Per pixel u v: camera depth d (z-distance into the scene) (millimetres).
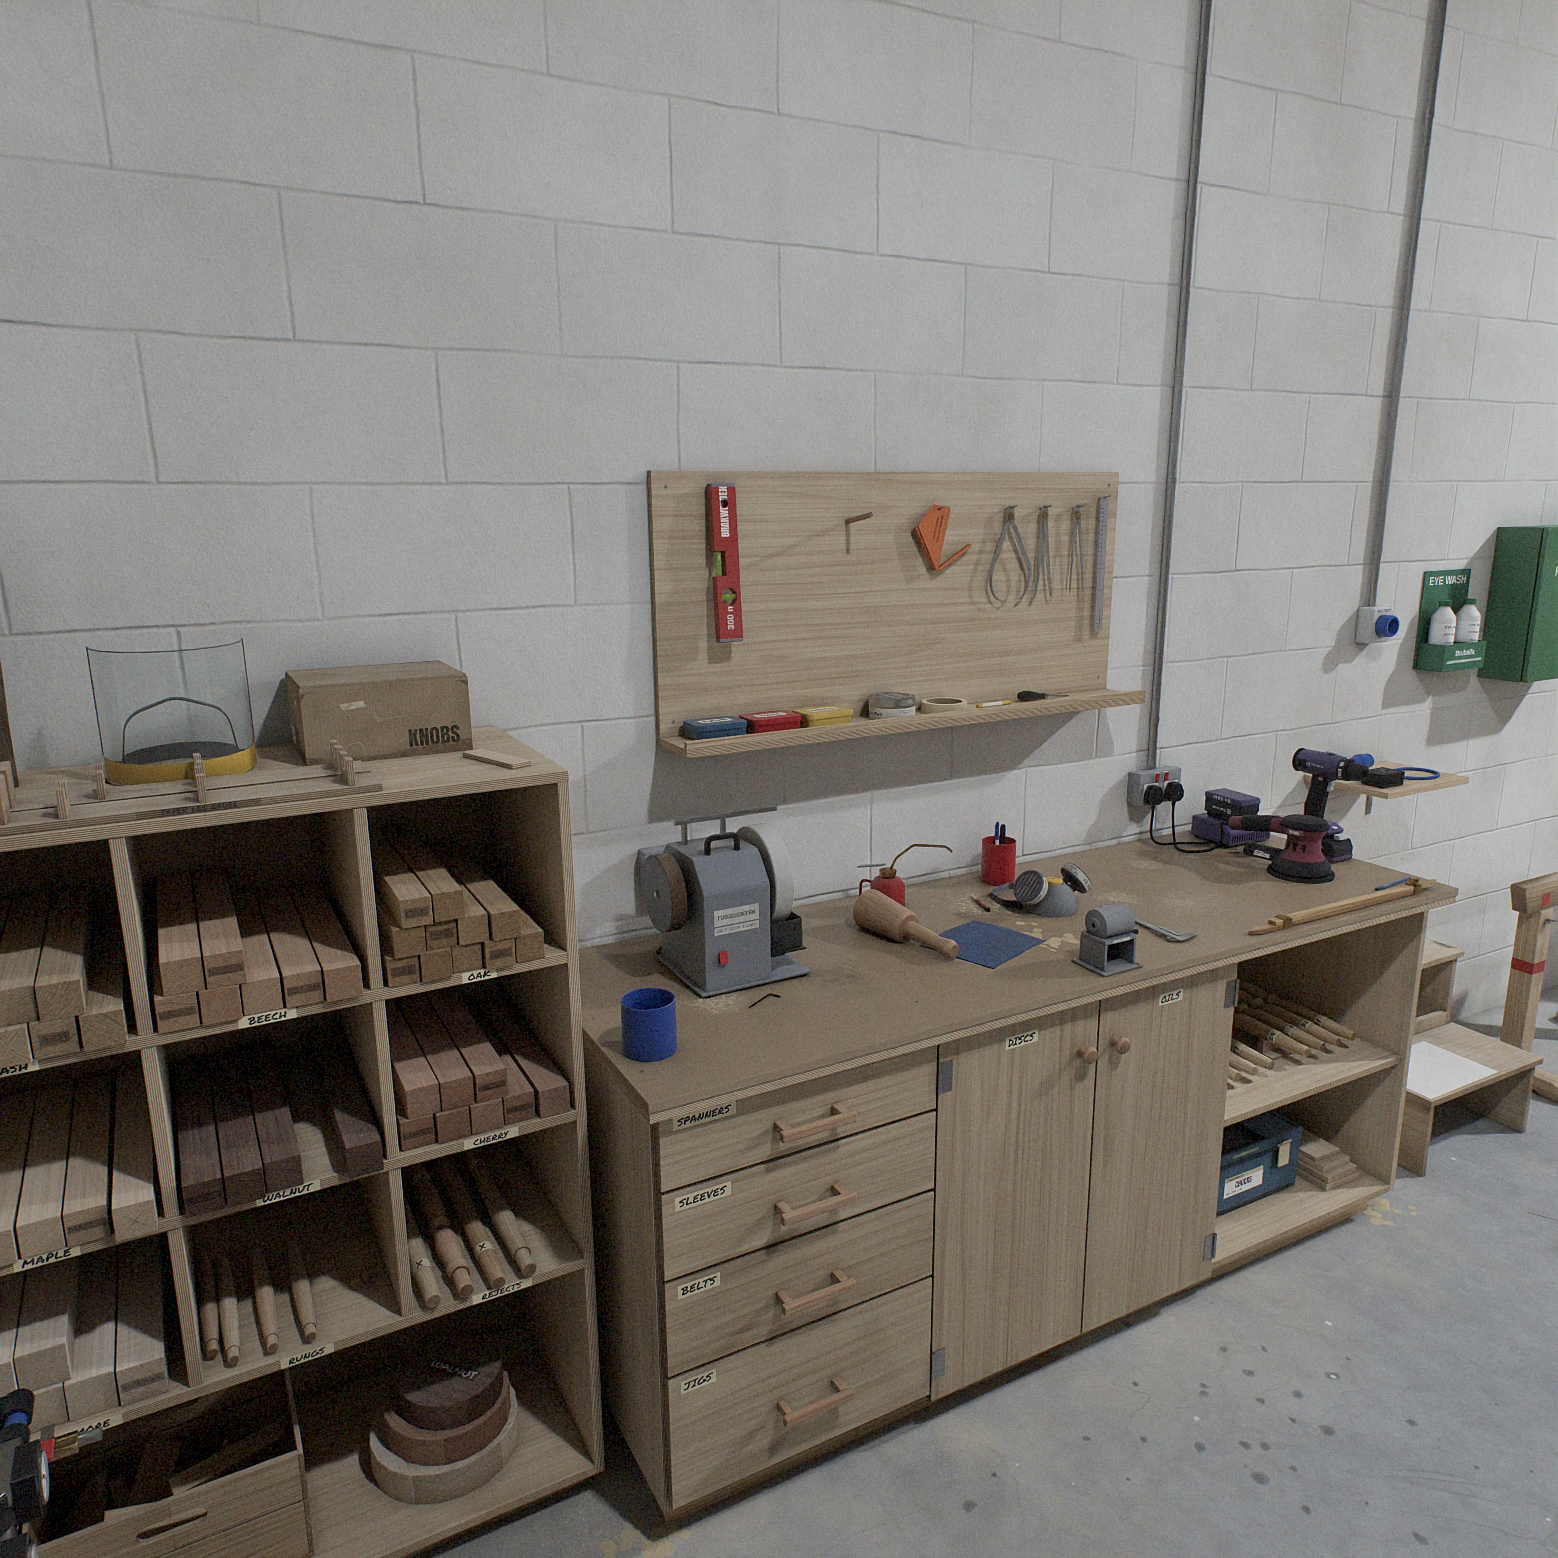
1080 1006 2190
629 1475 2157
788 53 2182
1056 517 2690
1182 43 2609
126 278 1763
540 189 2019
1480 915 3932
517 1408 2142
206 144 1777
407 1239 1986
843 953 2308
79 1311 1784
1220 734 3135
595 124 2041
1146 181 2639
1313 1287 2653
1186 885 2696
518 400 2073
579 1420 2145
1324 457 3107
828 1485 2131
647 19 2048
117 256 1752
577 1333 2083
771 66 2171
